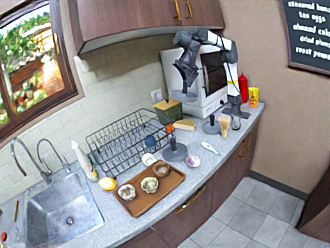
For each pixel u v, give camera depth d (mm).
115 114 893
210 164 586
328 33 254
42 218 485
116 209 461
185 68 587
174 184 529
